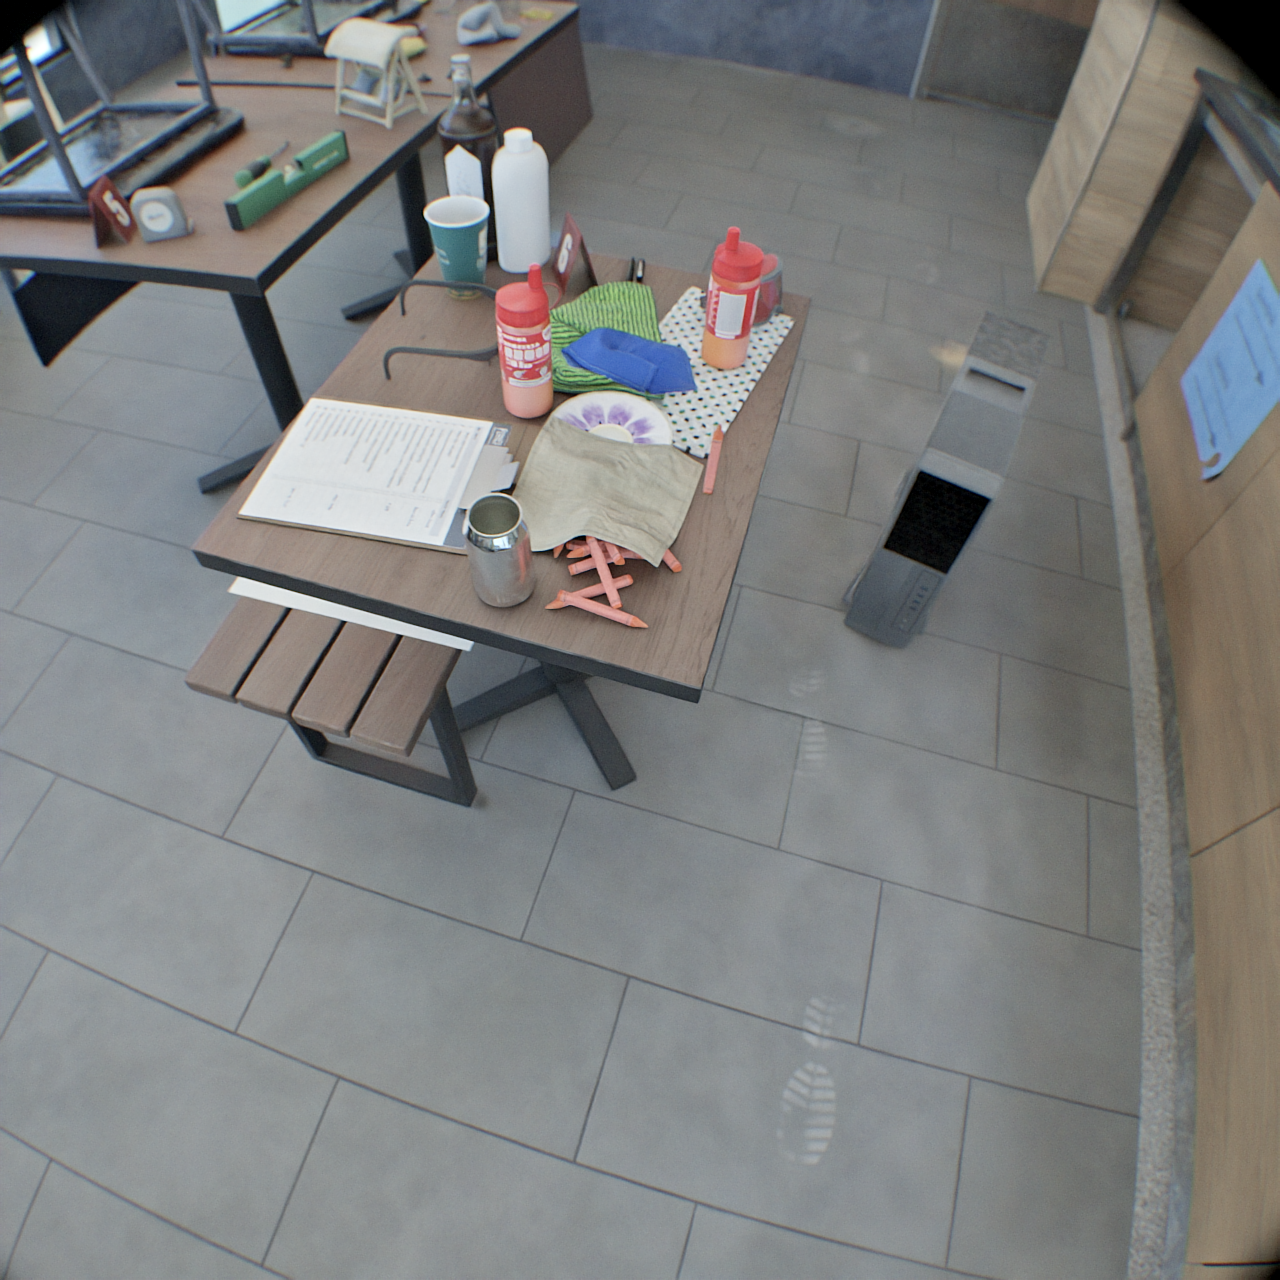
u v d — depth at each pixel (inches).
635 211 106.04
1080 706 64.41
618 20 141.16
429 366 40.87
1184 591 62.37
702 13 136.13
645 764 60.06
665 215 105.72
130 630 65.01
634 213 105.71
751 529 73.73
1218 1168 39.37
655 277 46.30
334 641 44.58
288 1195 43.58
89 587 67.38
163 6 136.19
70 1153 43.62
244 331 63.48
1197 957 48.39
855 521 74.83
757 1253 43.04
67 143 52.46
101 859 54.13
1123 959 52.92
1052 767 61.17
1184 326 71.40
